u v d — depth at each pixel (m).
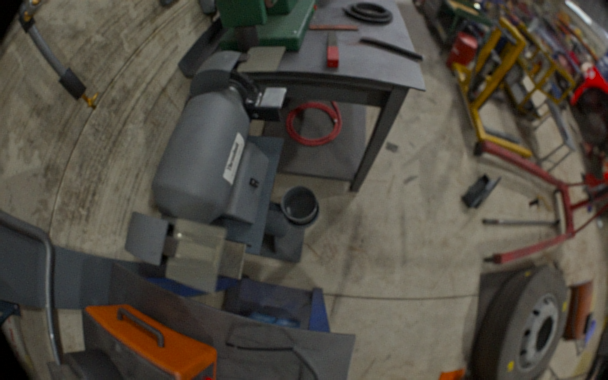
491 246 1.151
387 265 1.151
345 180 1.176
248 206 0.468
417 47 1.943
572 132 1.641
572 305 0.623
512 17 1.207
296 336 0.282
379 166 1.382
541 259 1.058
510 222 1.170
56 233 0.173
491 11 1.556
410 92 1.645
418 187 1.324
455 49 1.588
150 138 0.441
